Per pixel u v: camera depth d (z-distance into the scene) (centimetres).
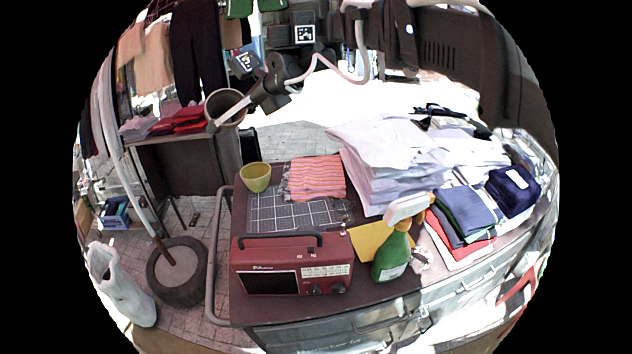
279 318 45.4
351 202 72.0
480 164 72.2
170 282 115.1
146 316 91.1
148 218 147.5
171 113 137.7
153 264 122.5
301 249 43.8
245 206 74.3
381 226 63.7
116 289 72.8
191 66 106.2
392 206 40.2
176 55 101.0
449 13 7.8
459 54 8.6
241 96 59.5
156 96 573.2
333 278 45.7
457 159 71.5
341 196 75.0
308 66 37.0
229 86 126.2
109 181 149.9
